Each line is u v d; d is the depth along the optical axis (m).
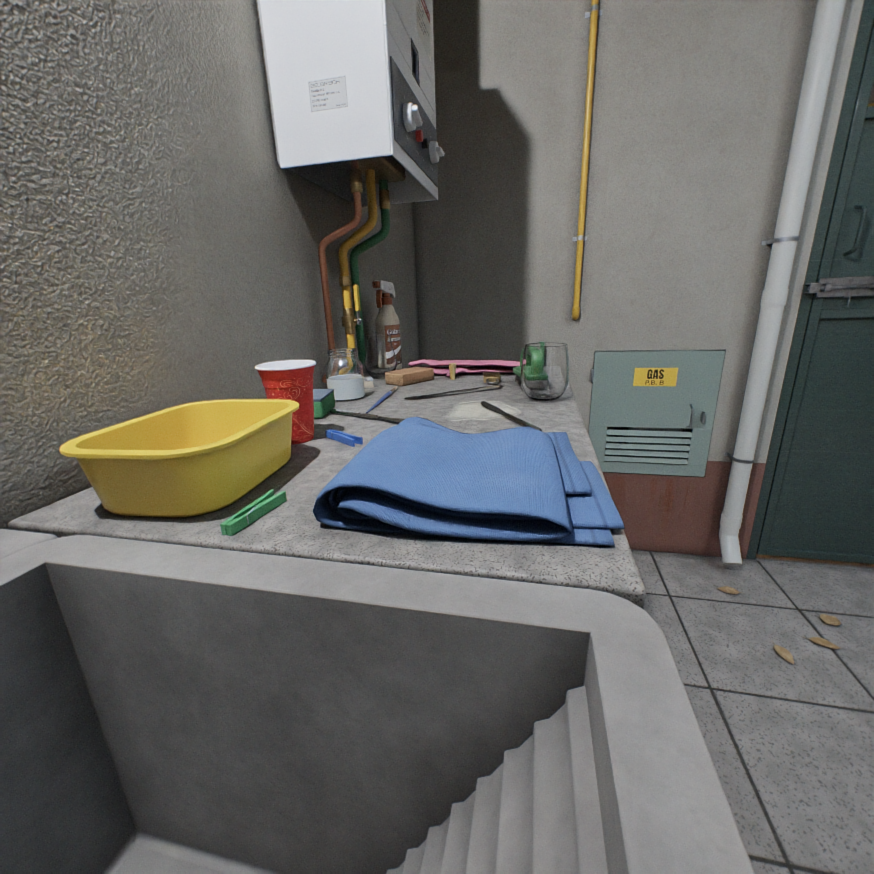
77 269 0.462
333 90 0.731
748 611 1.475
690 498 1.743
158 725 0.359
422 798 0.312
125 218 0.513
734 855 0.145
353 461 0.408
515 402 0.809
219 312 0.669
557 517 0.331
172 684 0.341
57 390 0.447
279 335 0.827
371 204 0.934
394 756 0.307
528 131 1.491
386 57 0.700
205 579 0.305
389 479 0.364
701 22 1.308
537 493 0.355
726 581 1.633
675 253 1.502
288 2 0.708
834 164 1.337
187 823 0.388
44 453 0.437
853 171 1.343
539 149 1.500
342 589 0.289
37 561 0.336
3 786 0.310
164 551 0.343
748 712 1.120
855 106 1.290
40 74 0.421
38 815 0.332
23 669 0.322
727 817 0.155
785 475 1.651
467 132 1.533
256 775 0.348
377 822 0.330
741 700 1.154
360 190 0.855
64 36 0.441
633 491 1.786
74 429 0.465
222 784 0.361
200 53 0.614
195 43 0.605
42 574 0.335
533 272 1.622
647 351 1.613
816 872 0.809
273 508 0.409
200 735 0.350
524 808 0.238
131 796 0.397
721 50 1.317
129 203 0.517
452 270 1.686
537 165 1.516
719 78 1.337
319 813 0.343
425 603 0.273
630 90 1.395
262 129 0.755
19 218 0.409
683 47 1.334
